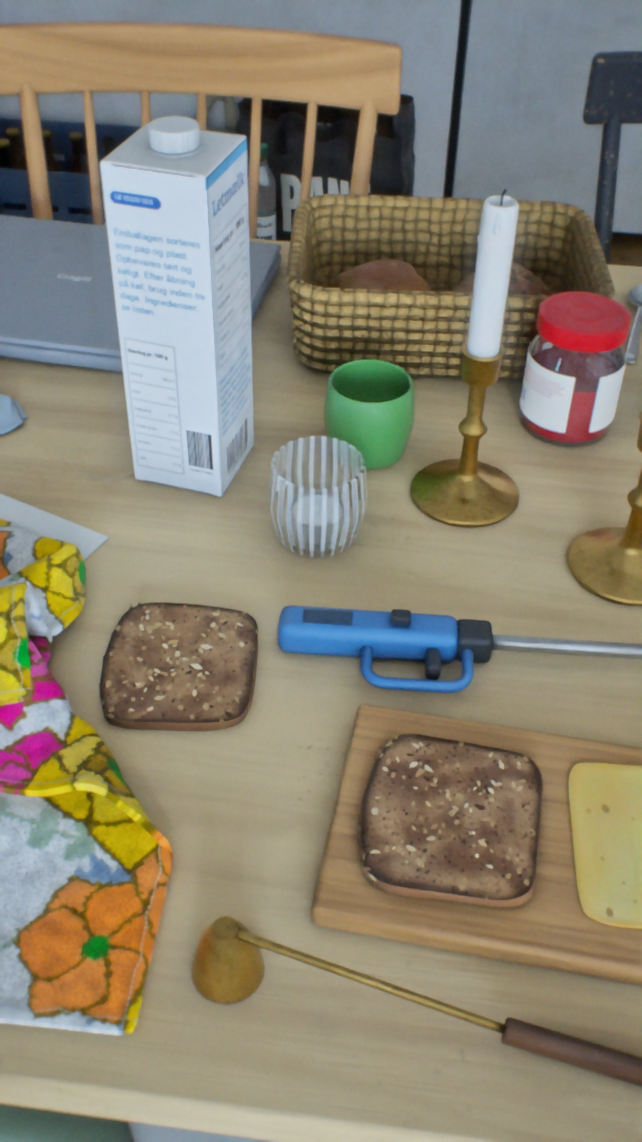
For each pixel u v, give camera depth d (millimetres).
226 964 513
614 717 663
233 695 662
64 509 801
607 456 862
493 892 547
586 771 613
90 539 775
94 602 729
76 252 1054
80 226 1097
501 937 538
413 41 2529
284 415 896
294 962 542
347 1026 518
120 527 787
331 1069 503
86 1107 504
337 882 560
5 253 1050
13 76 1201
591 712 666
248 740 645
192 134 678
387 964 542
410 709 665
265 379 936
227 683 668
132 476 832
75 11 2579
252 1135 501
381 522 797
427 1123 486
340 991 531
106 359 929
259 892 571
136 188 679
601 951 534
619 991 534
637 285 1054
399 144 2334
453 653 684
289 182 2401
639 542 743
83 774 592
